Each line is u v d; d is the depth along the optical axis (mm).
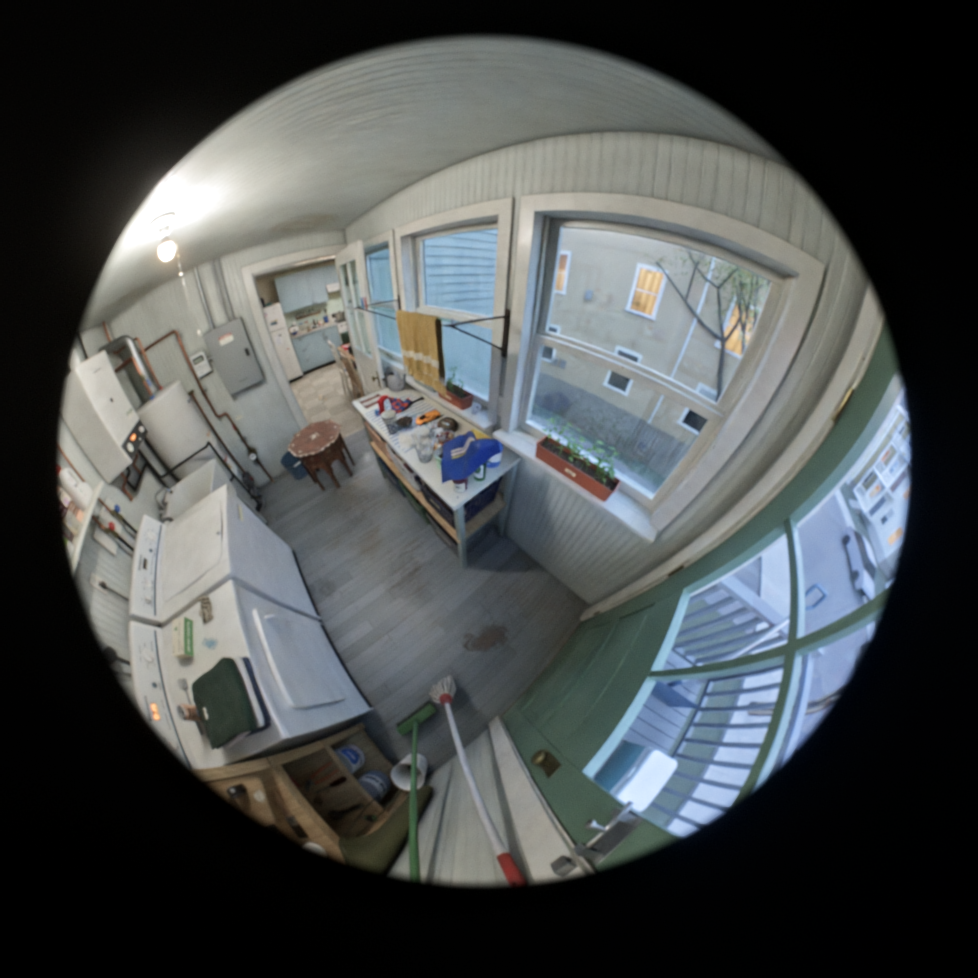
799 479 267
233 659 367
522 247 649
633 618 765
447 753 769
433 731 868
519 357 941
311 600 1318
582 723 437
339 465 2376
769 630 479
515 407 1140
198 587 540
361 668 1096
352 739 700
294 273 3044
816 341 193
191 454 1051
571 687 693
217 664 319
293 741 346
